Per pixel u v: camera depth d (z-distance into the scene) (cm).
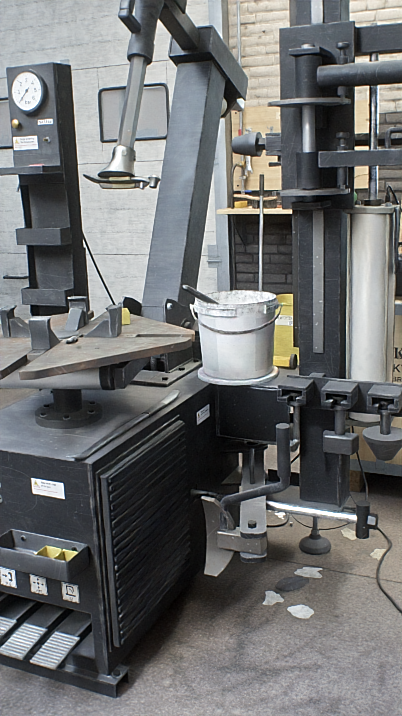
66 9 487.5
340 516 194.7
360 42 191.1
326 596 211.6
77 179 223.6
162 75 471.4
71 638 172.1
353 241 203.0
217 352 216.1
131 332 187.8
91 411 188.5
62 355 167.3
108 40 480.7
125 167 204.3
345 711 166.3
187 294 236.9
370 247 200.1
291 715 165.8
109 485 165.1
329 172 198.9
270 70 449.5
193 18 454.4
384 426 194.3
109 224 512.5
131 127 207.3
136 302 233.9
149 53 210.0
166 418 193.9
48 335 171.9
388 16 415.2
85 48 488.6
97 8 478.5
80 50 490.5
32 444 174.8
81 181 513.5
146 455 178.7
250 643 192.0
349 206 198.9
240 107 276.1
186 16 230.5
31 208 229.7
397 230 199.4
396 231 198.5
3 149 533.5
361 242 200.9
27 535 174.2
